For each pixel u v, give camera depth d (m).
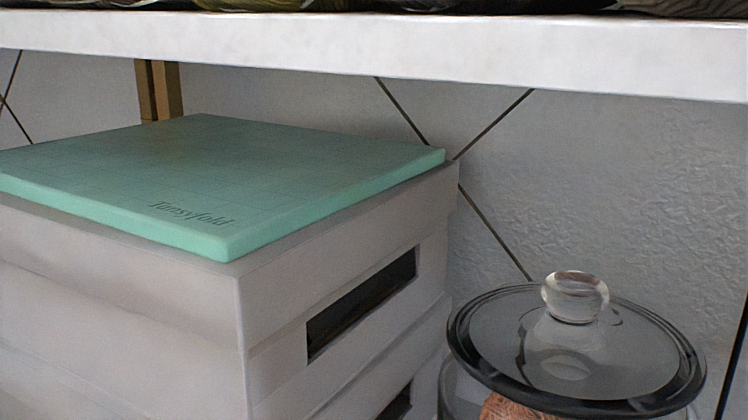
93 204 0.327
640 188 0.473
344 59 0.173
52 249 0.343
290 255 0.297
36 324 0.391
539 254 0.535
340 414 0.372
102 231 0.320
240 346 0.278
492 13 0.227
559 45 0.140
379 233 0.372
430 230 0.450
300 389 0.335
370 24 0.166
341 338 0.365
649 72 0.132
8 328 0.415
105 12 0.238
